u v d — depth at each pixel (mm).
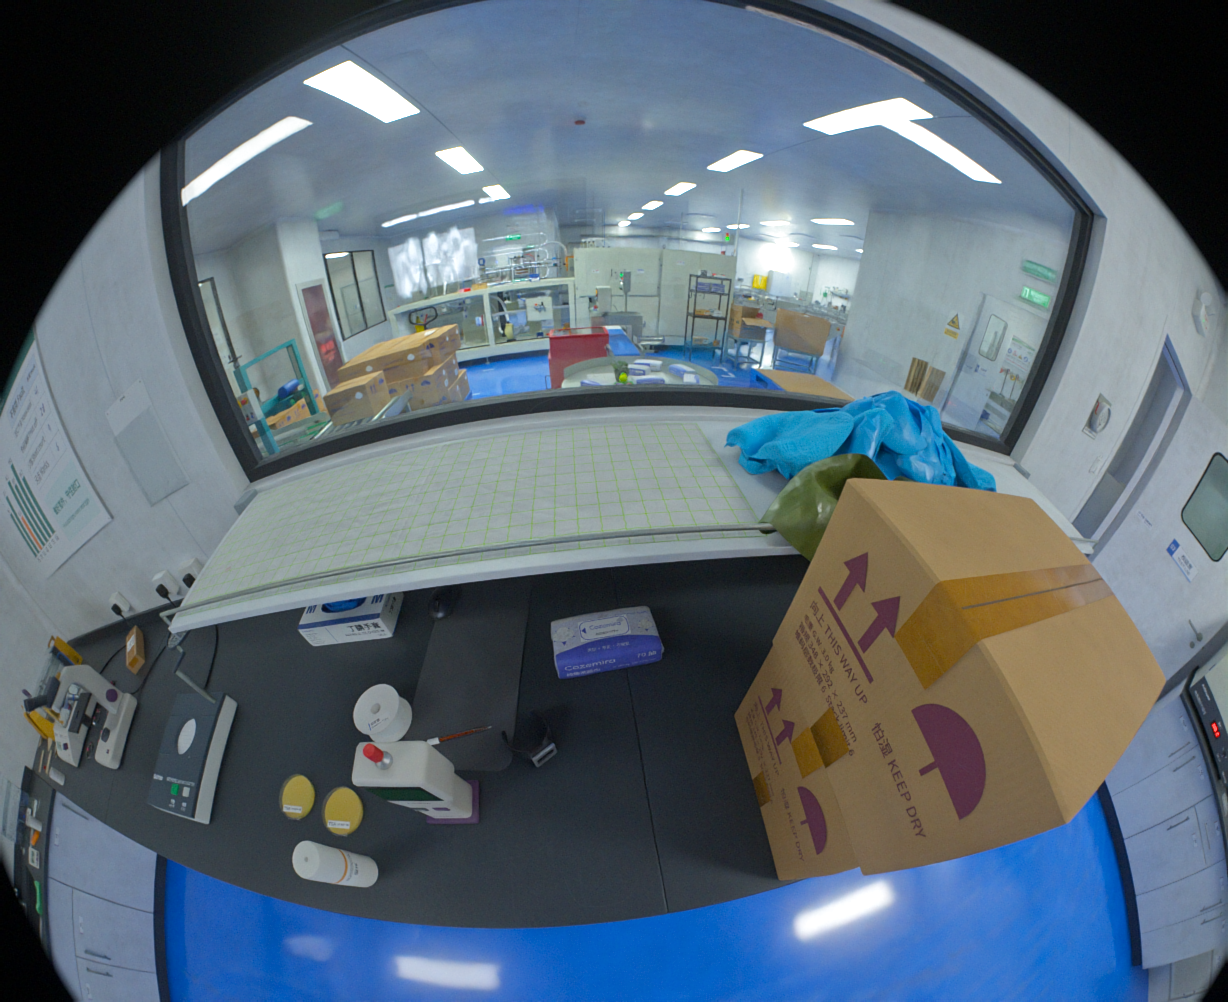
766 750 519
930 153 750
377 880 445
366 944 899
